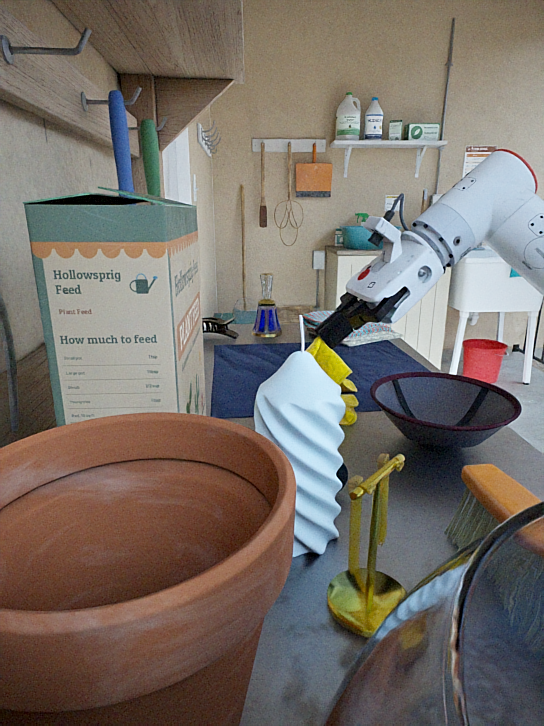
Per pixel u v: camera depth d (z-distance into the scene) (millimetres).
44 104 514
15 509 244
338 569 358
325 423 341
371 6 3085
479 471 377
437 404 603
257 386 729
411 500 444
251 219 3426
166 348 322
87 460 272
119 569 281
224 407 651
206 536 276
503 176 597
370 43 3144
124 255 302
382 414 631
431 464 507
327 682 274
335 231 3480
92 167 766
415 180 3406
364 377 769
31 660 142
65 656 142
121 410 333
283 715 256
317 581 347
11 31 447
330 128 3279
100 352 320
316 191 3338
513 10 3134
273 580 183
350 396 664
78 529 267
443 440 499
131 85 924
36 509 249
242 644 191
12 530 236
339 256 3046
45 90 517
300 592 337
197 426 276
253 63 3142
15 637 139
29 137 548
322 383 347
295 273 3555
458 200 604
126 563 283
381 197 3428
